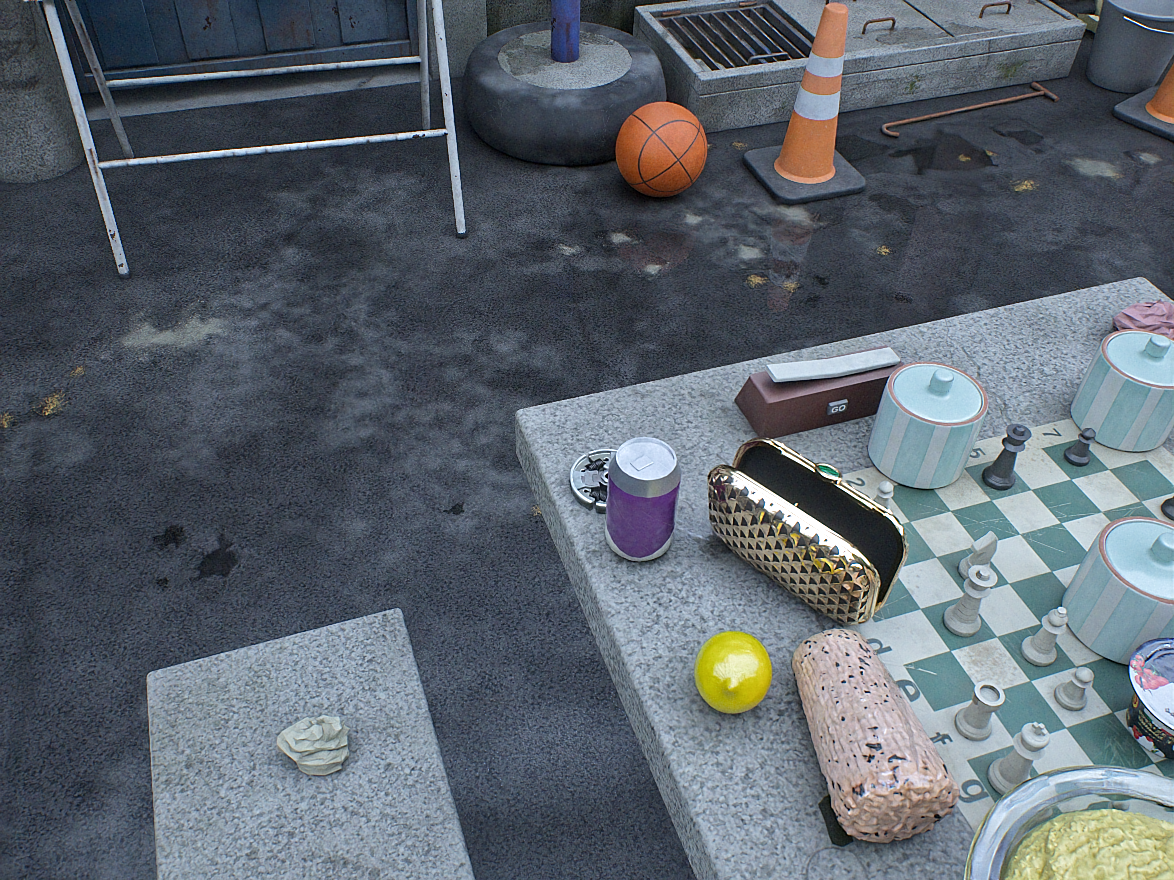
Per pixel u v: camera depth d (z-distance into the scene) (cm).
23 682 170.0
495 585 186.4
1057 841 69.8
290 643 125.6
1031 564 100.1
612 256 260.9
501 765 161.7
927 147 304.4
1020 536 102.6
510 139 286.4
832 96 271.0
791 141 281.2
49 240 258.1
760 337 239.4
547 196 280.0
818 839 80.1
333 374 225.9
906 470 105.4
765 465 98.0
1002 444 104.5
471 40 321.3
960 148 304.5
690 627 93.7
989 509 105.1
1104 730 87.7
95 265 251.4
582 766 162.0
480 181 284.4
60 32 222.5
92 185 276.5
